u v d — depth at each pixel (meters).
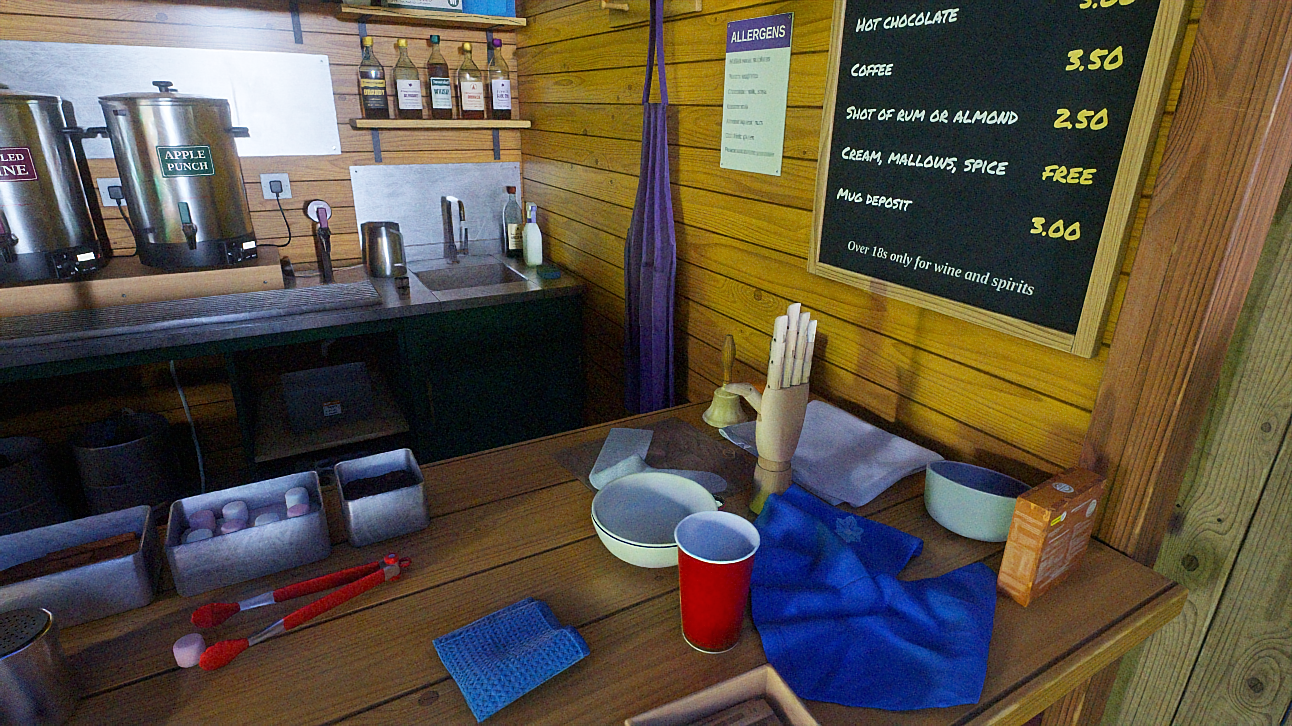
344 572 0.762
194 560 0.739
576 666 0.669
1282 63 0.656
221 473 2.476
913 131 1.048
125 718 0.604
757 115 1.383
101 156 2.023
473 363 2.203
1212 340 0.769
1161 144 0.779
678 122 1.649
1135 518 0.842
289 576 0.787
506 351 2.248
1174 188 0.750
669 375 1.764
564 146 2.277
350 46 2.258
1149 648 1.035
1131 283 0.803
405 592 0.765
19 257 1.733
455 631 0.697
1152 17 0.752
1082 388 0.903
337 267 2.453
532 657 0.639
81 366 1.680
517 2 2.437
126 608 0.724
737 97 1.429
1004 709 0.630
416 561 0.817
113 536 0.780
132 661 0.665
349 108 2.314
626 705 0.626
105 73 1.969
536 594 0.766
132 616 0.722
